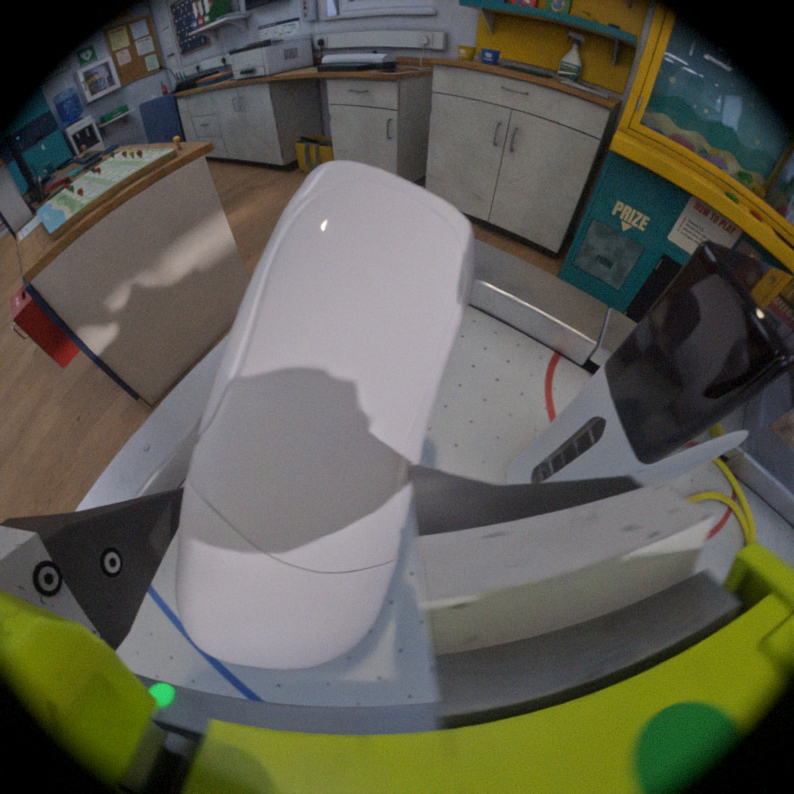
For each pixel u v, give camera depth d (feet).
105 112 5.884
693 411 0.250
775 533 0.662
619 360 0.366
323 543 0.284
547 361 0.979
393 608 0.654
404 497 0.333
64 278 1.941
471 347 0.996
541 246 5.169
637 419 0.334
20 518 0.168
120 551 0.212
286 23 4.272
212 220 3.098
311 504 0.282
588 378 0.954
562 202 4.131
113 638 0.169
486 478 0.802
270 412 0.275
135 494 0.639
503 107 3.424
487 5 2.461
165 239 2.727
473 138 4.092
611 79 2.902
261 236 5.410
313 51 4.833
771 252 1.705
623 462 0.367
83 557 0.170
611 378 0.383
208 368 0.812
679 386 0.264
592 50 2.670
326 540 0.285
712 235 2.333
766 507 0.714
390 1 3.438
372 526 0.306
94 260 2.141
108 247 2.205
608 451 0.395
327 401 0.292
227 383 0.277
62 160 5.159
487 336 1.019
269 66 4.286
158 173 2.206
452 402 0.904
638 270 3.320
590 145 3.181
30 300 2.063
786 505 0.649
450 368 0.957
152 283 2.880
